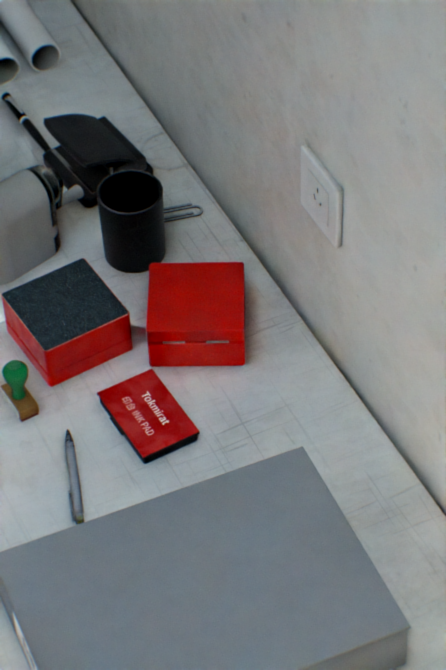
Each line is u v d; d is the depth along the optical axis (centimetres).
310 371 215.0
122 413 209.1
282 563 187.7
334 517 191.6
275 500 193.3
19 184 221.0
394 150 181.8
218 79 221.9
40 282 217.4
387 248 192.0
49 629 183.0
